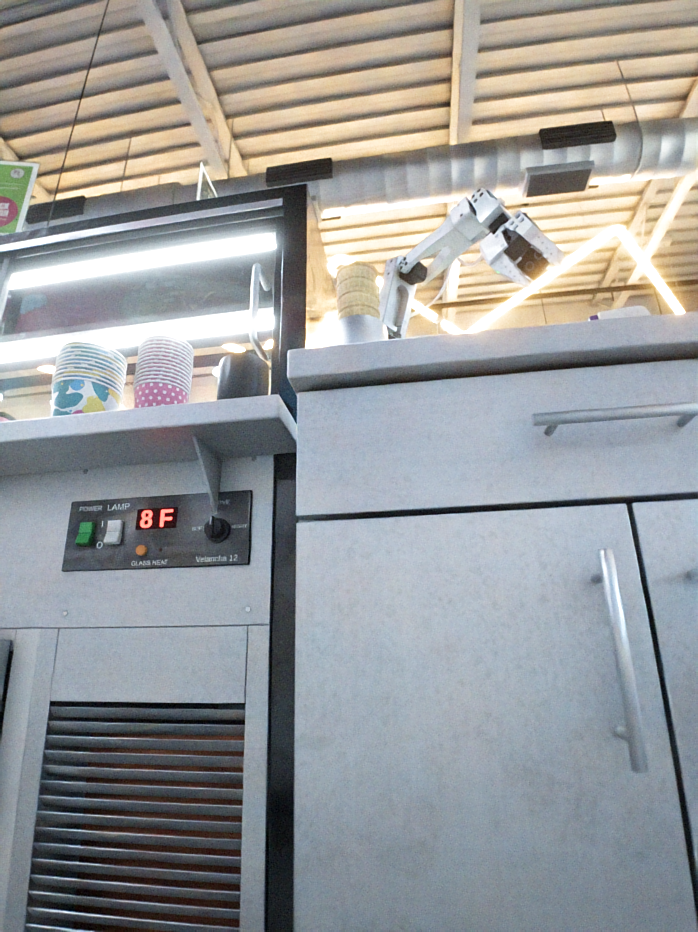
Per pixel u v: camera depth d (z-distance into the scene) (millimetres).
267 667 611
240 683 609
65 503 725
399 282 739
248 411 588
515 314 5100
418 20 2651
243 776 577
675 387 481
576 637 426
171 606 653
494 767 405
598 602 432
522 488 474
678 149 2600
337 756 426
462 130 2847
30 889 574
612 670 414
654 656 413
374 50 2767
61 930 554
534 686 420
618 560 441
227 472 701
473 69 2518
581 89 2983
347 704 438
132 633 649
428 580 460
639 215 3887
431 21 2656
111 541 676
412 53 2817
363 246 4293
